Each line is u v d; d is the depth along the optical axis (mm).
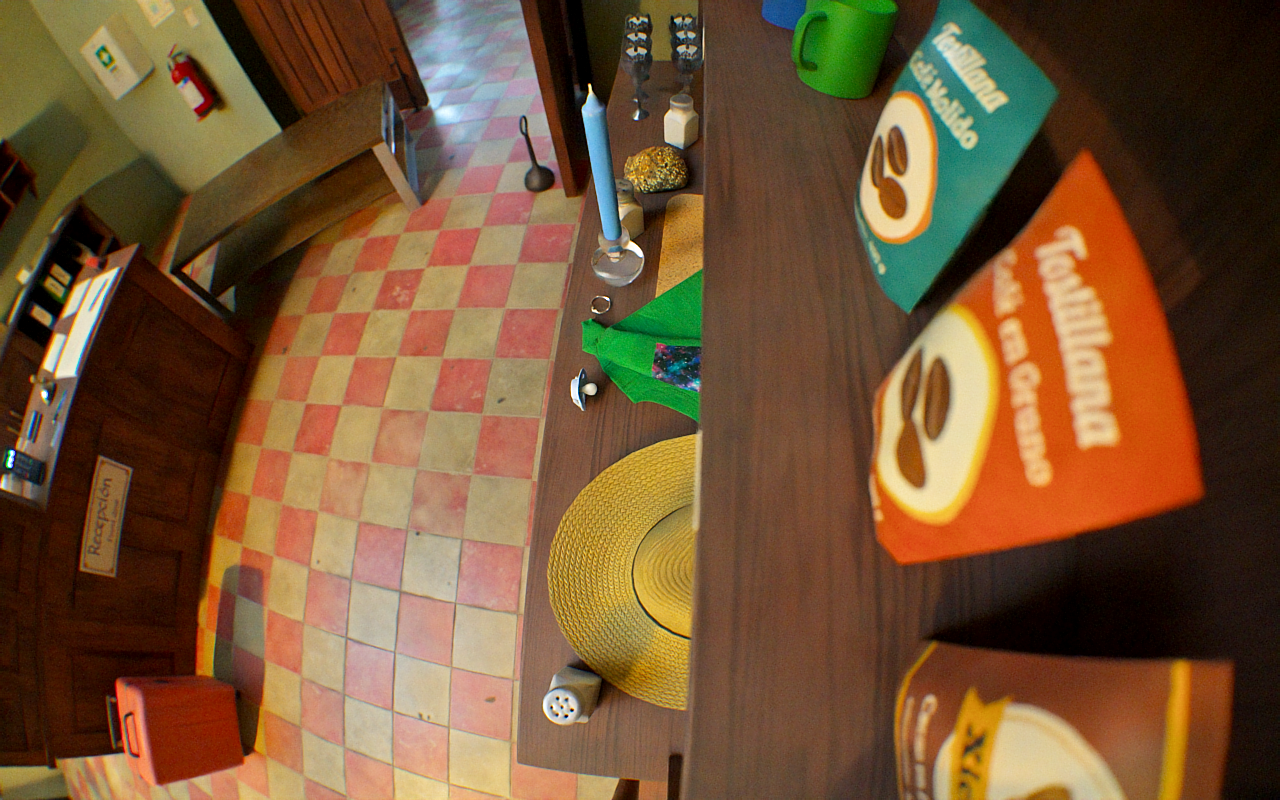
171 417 1127
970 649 153
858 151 328
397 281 1676
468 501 1352
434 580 1258
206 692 874
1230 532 99
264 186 1378
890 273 255
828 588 211
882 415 216
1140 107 135
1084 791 64
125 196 1611
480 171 1900
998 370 128
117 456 863
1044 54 201
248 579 1221
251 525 1299
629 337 611
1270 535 75
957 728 125
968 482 137
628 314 654
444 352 1546
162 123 1515
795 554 218
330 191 1708
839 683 193
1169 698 54
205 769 712
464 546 1299
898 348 260
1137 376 81
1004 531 127
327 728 1043
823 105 353
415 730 1072
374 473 1383
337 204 1666
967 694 130
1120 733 63
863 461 235
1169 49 99
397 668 1147
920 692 161
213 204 1387
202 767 705
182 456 1181
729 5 442
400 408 1470
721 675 197
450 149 1984
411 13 2911
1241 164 81
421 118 2126
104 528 767
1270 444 82
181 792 793
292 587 1224
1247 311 94
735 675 197
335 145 1425
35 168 771
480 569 1274
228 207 1358
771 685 194
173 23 977
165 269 1871
